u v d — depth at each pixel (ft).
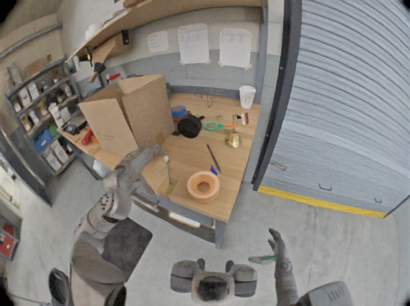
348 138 2.103
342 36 0.997
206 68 2.695
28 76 1.769
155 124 1.594
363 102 1.478
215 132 1.972
